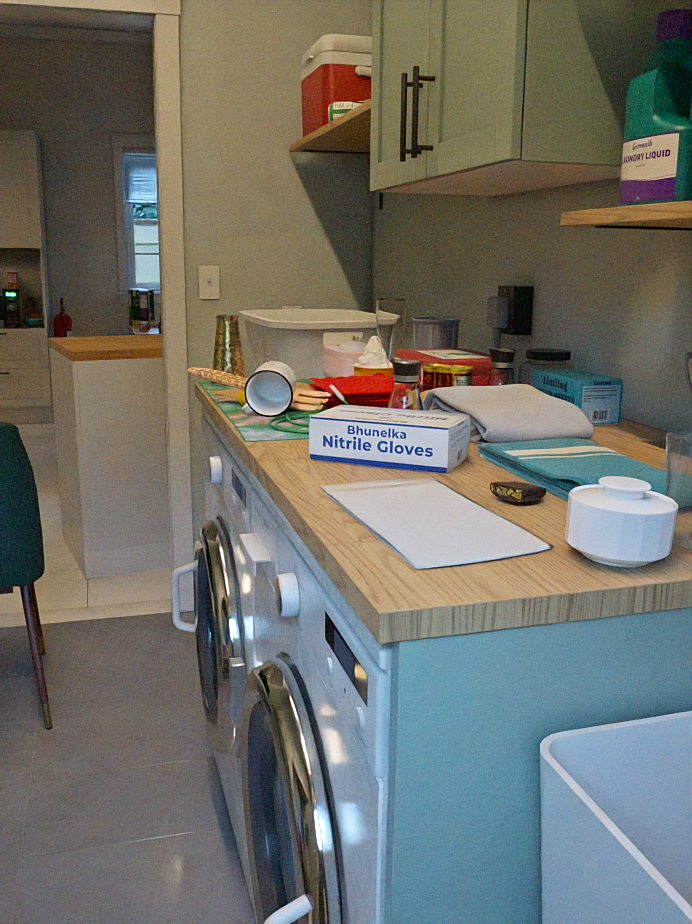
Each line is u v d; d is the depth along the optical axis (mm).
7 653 2868
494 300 1999
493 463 1277
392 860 804
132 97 6992
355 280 3140
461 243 2372
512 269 2090
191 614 3207
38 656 2422
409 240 2760
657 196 1275
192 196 2923
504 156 1399
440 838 812
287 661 1257
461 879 830
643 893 619
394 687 771
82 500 3465
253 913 1733
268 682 1145
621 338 1668
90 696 2596
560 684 810
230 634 1613
